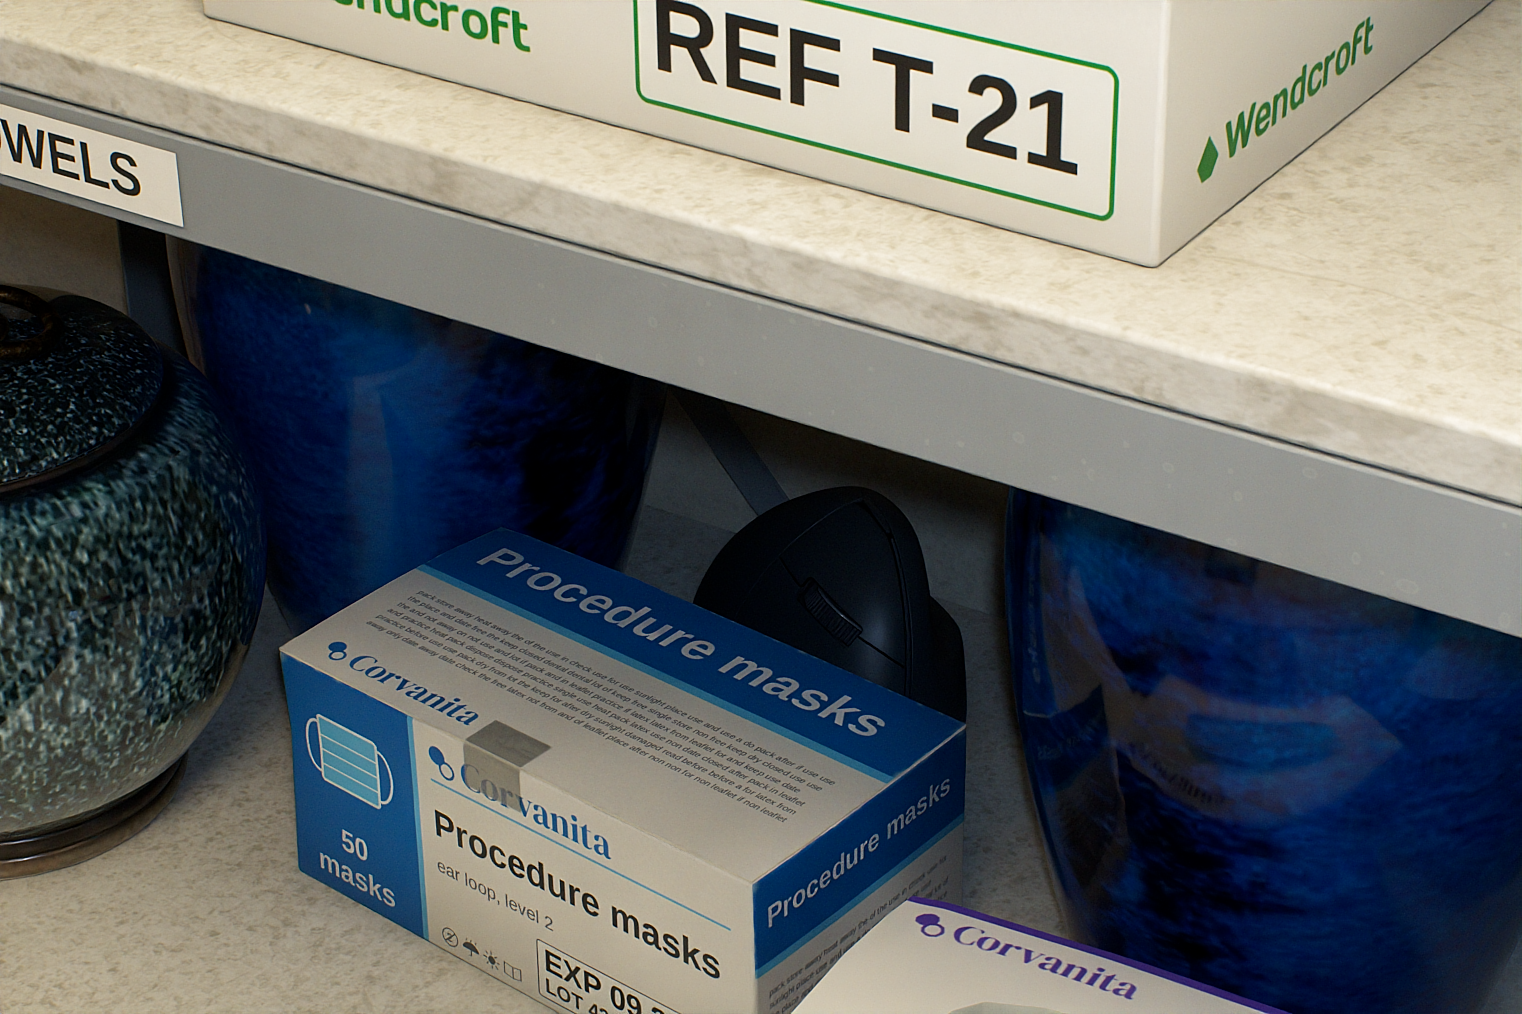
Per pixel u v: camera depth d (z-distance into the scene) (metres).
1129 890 0.889
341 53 0.727
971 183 0.643
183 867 1.035
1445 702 0.824
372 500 1.053
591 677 0.974
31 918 1.013
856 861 0.924
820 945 0.923
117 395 0.984
